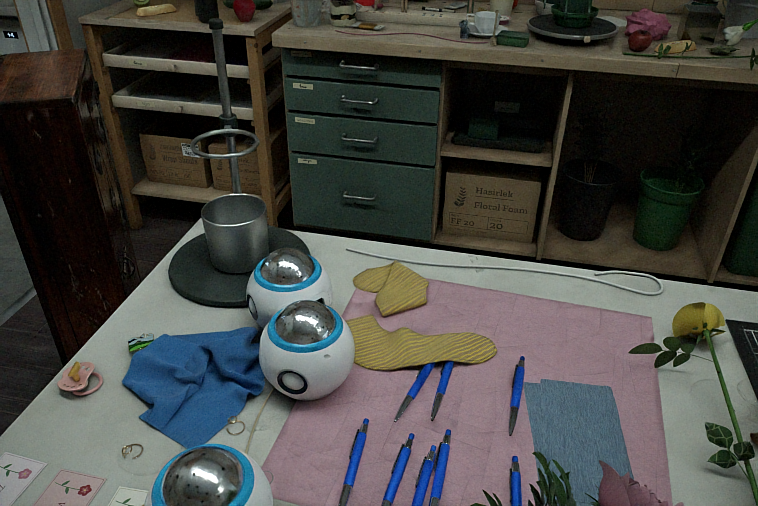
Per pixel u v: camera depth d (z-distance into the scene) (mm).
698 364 858
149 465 714
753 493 669
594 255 2453
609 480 507
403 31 2188
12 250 2653
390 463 719
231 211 1037
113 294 1628
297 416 775
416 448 737
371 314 934
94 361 851
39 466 710
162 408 761
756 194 2174
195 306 951
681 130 2679
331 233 2673
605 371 845
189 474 563
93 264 1567
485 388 817
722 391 817
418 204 2436
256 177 2630
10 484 690
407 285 979
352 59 2186
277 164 2736
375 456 727
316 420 770
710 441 708
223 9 2426
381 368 840
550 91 2714
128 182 2677
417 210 2451
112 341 885
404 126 2276
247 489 579
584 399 800
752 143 2089
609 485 504
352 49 2111
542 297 978
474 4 2540
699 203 2567
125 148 2624
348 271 1031
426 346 874
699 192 2326
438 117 2239
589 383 826
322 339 751
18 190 1416
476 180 2422
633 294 987
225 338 825
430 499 670
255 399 798
